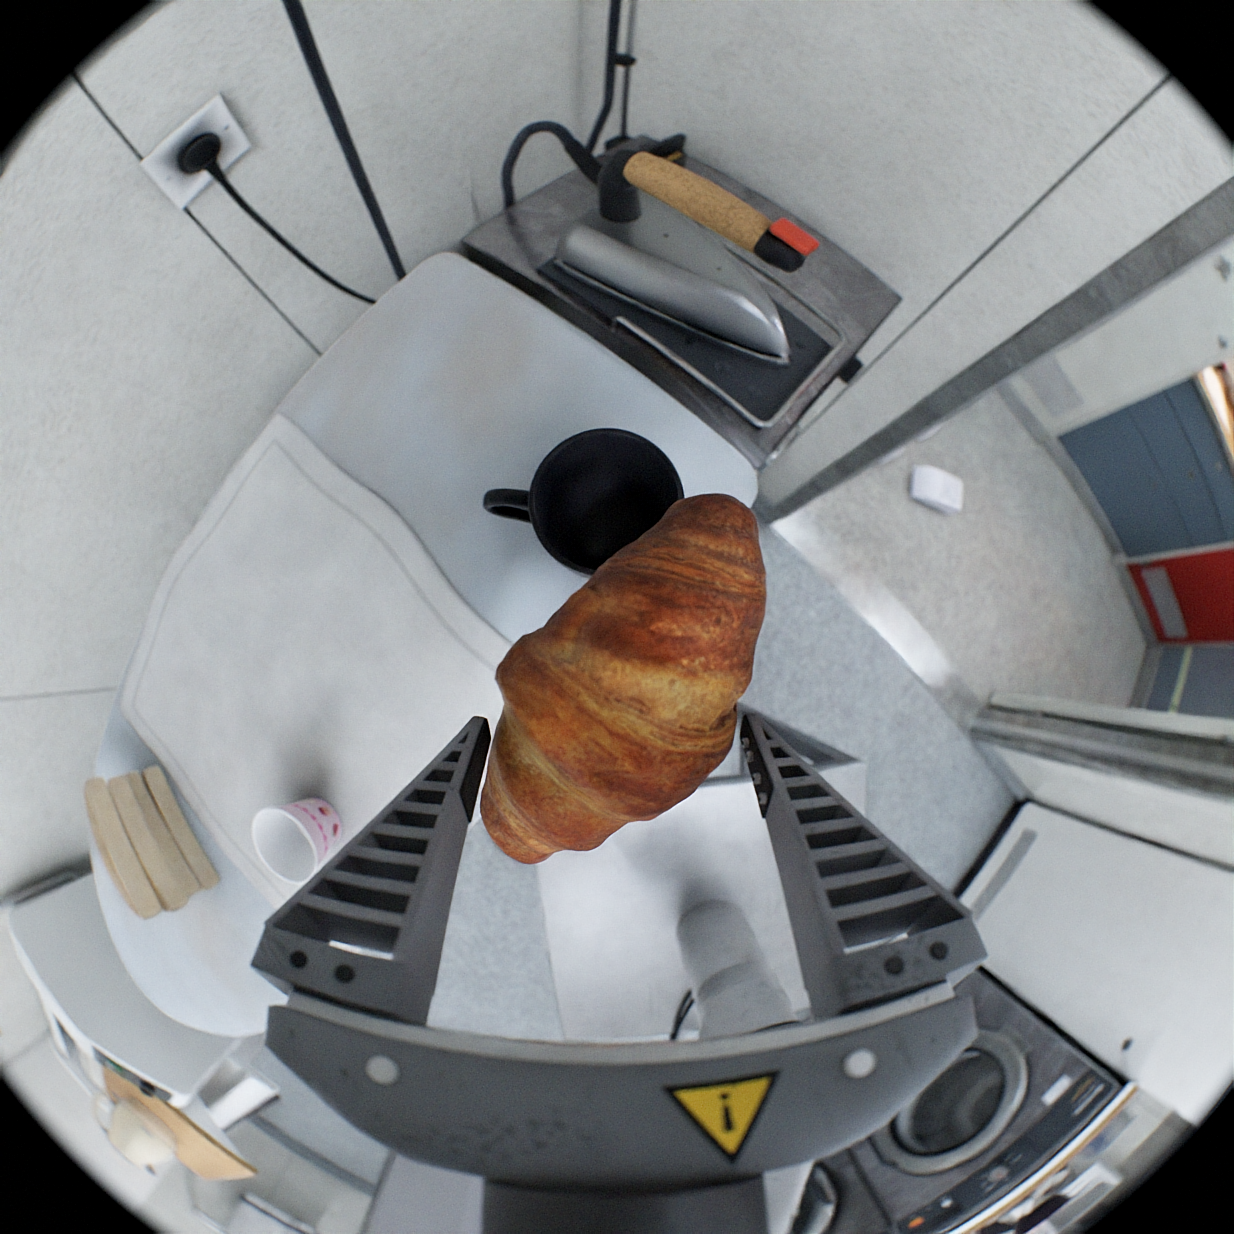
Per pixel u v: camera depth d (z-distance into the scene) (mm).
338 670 352
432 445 363
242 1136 802
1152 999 284
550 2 202
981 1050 600
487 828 169
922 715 1299
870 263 422
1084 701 1343
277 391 475
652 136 426
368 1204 870
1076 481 1339
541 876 539
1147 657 1357
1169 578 1072
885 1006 67
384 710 353
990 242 276
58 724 340
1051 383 1109
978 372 429
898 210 328
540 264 386
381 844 110
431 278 368
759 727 151
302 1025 55
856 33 145
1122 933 531
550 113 403
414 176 369
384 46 168
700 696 134
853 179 329
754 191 402
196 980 322
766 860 553
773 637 1283
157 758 336
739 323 343
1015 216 226
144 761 335
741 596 137
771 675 1280
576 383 370
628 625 134
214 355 345
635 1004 536
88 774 437
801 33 177
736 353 376
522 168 477
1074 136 94
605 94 326
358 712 352
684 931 514
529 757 143
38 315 102
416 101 266
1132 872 629
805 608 1291
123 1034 222
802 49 197
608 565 147
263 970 64
